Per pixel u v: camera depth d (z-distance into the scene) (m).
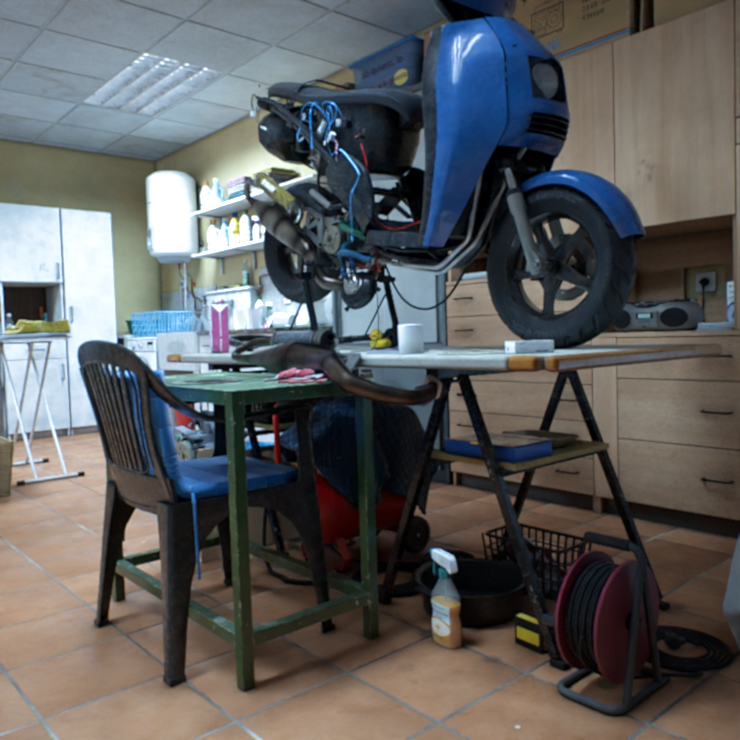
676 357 1.818
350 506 2.397
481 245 2.123
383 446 2.496
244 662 1.611
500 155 1.943
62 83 4.932
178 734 1.449
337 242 2.485
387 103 2.258
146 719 1.510
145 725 1.487
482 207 2.097
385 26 4.178
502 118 1.888
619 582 1.512
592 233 1.807
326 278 2.539
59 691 1.644
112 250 6.880
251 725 1.475
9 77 4.792
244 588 1.608
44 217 6.013
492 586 2.180
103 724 1.496
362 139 2.346
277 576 2.372
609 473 2.106
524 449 1.837
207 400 1.665
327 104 2.408
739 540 1.734
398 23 4.143
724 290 3.000
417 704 1.537
